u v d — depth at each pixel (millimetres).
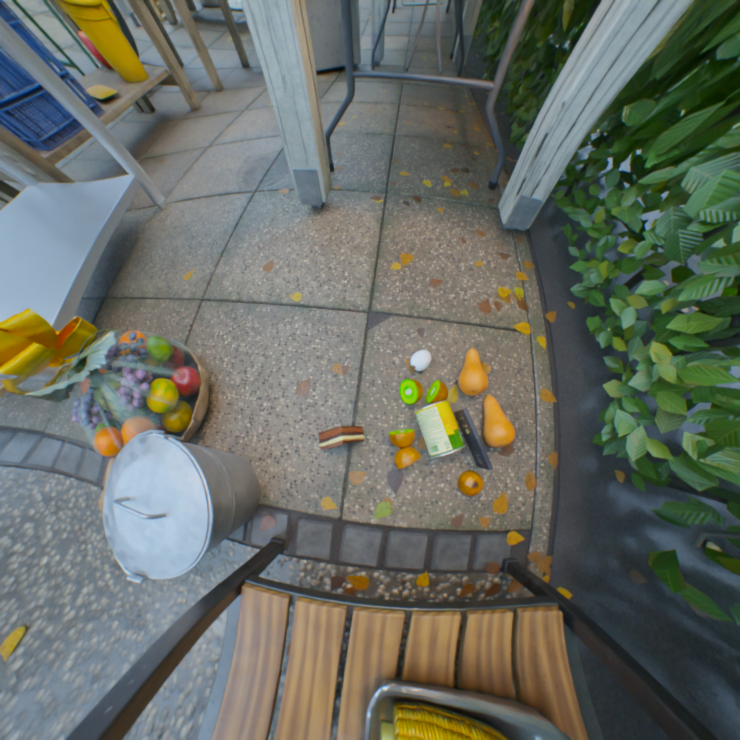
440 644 255
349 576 463
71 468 523
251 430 567
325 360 619
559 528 474
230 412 580
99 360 325
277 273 706
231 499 378
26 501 497
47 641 412
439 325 646
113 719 134
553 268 706
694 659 389
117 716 135
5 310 481
